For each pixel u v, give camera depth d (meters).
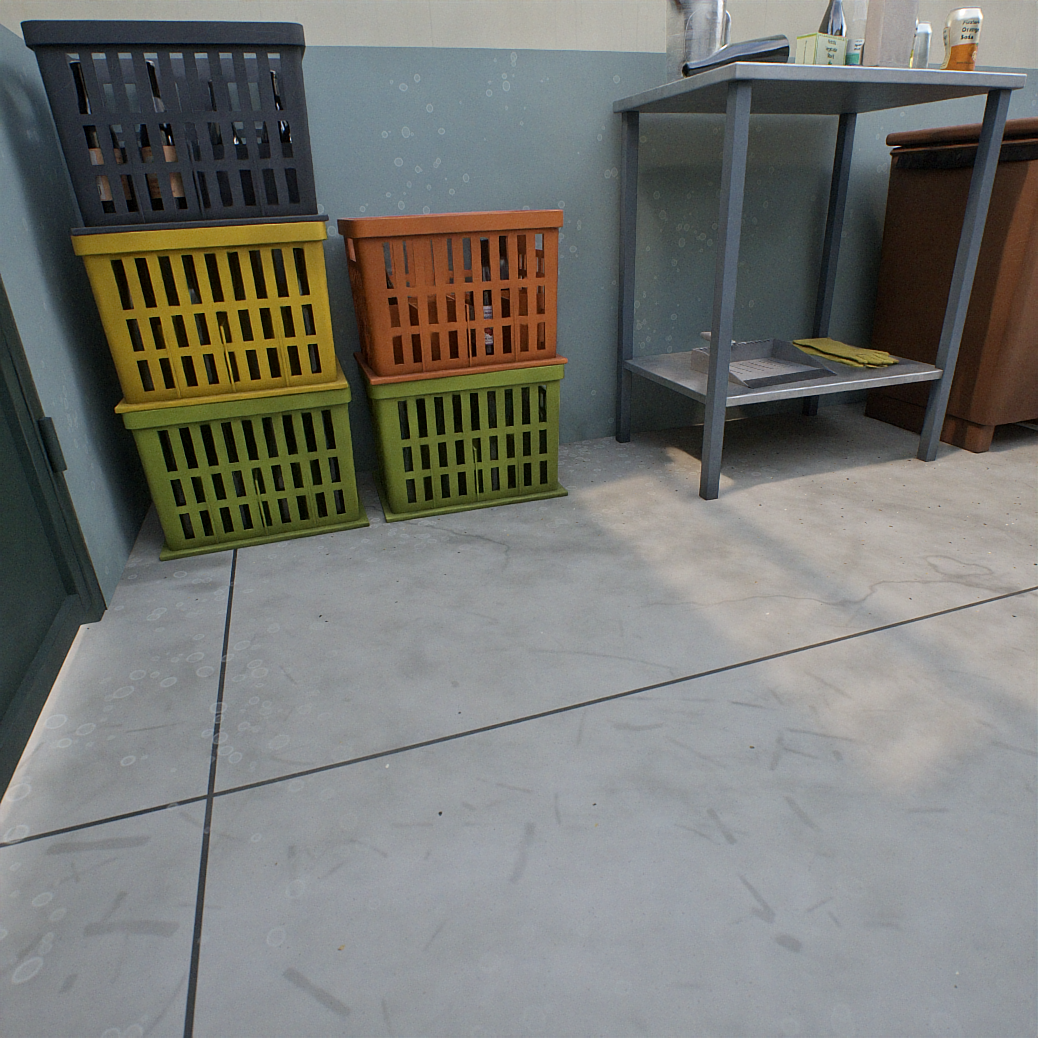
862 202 1.865
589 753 0.819
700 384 1.507
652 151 1.641
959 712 0.855
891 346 1.847
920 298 1.732
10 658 0.833
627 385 1.787
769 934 0.607
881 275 1.831
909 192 1.699
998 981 0.559
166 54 1.033
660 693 0.914
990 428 1.660
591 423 1.870
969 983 0.559
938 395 1.576
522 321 1.368
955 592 1.110
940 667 0.938
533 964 0.592
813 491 1.506
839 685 0.913
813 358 1.598
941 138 1.580
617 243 1.701
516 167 1.562
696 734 0.841
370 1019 0.555
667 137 1.639
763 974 0.576
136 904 0.656
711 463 1.447
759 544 1.289
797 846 0.690
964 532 1.301
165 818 0.751
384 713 0.898
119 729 0.886
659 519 1.405
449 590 1.179
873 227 1.905
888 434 1.836
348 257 1.425
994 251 1.526
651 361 1.734
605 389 1.844
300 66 1.098
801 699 0.891
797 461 1.676
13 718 0.789
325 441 1.340
